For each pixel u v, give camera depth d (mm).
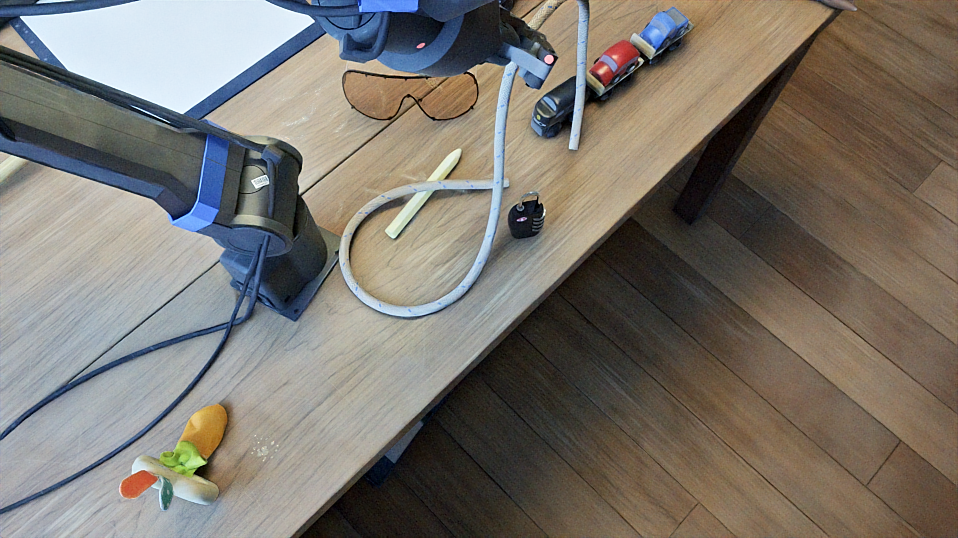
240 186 549
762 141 1582
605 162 731
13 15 347
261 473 612
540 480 1303
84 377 640
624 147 737
